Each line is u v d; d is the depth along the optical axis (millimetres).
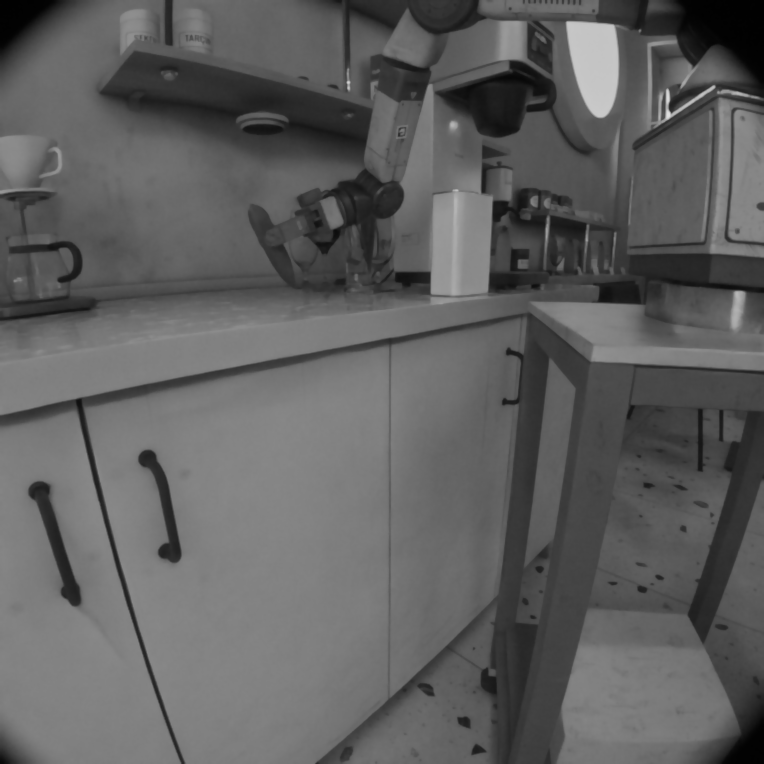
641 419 2730
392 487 727
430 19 535
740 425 2579
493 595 1144
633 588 1296
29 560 367
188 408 451
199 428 464
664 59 2648
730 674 950
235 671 567
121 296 995
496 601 1283
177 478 458
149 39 788
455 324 719
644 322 488
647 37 2672
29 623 373
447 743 873
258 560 558
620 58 2567
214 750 568
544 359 729
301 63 1186
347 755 853
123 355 375
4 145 610
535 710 487
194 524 483
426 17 535
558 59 1987
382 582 765
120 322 529
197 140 1043
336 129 1274
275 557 577
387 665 840
